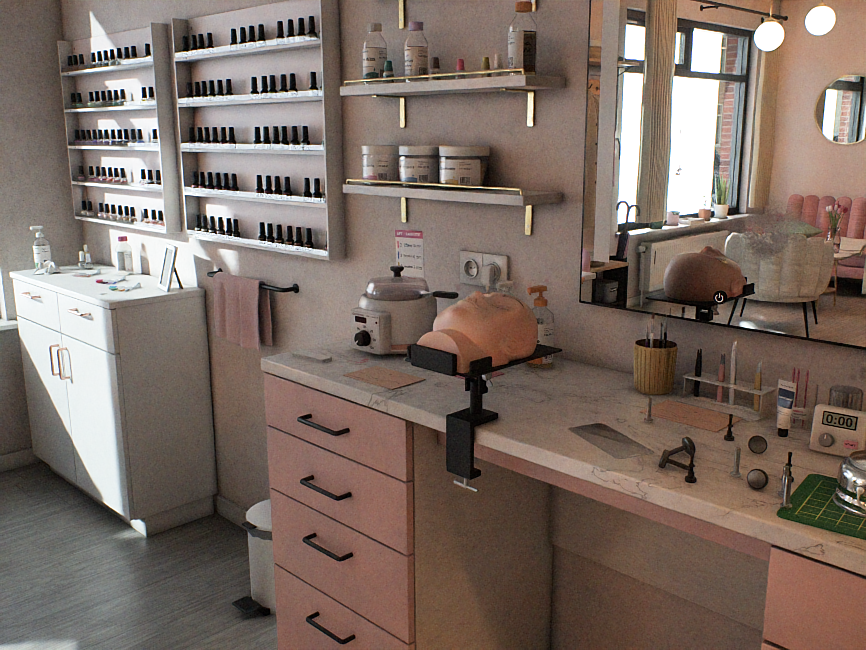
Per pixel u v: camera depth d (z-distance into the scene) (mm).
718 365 1642
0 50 3343
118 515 3155
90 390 3003
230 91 2637
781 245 1481
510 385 1704
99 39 3265
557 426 1466
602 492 1394
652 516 1332
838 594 1056
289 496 1944
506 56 1887
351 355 1938
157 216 3162
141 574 2748
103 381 2908
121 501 2965
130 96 3161
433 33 2032
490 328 1398
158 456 2976
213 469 3145
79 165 3542
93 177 3503
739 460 1240
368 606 1782
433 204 2125
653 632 1854
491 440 1439
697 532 1278
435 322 1468
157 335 2901
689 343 1679
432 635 1750
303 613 1972
